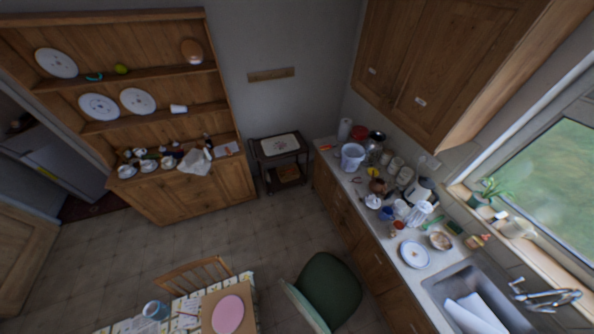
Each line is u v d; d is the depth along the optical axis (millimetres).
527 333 1026
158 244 2147
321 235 2236
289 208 2471
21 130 2155
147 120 1598
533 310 853
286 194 2616
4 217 1811
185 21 1349
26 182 2173
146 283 1894
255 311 1153
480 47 777
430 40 947
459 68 863
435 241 1285
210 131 2022
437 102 993
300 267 2003
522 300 1037
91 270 1968
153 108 1645
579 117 866
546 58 809
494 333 962
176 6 1307
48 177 2066
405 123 1214
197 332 1087
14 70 1143
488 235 1148
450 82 911
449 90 925
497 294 1117
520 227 1066
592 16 706
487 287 1158
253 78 1810
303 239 2201
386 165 1757
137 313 1737
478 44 780
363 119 2106
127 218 2355
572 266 1009
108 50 1318
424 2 927
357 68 1507
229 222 2332
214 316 1095
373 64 1340
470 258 1216
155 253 2083
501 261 1187
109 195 2575
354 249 1818
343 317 1369
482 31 758
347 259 2061
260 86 1905
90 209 2433
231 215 2395
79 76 1348
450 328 989
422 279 1137
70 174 2198
